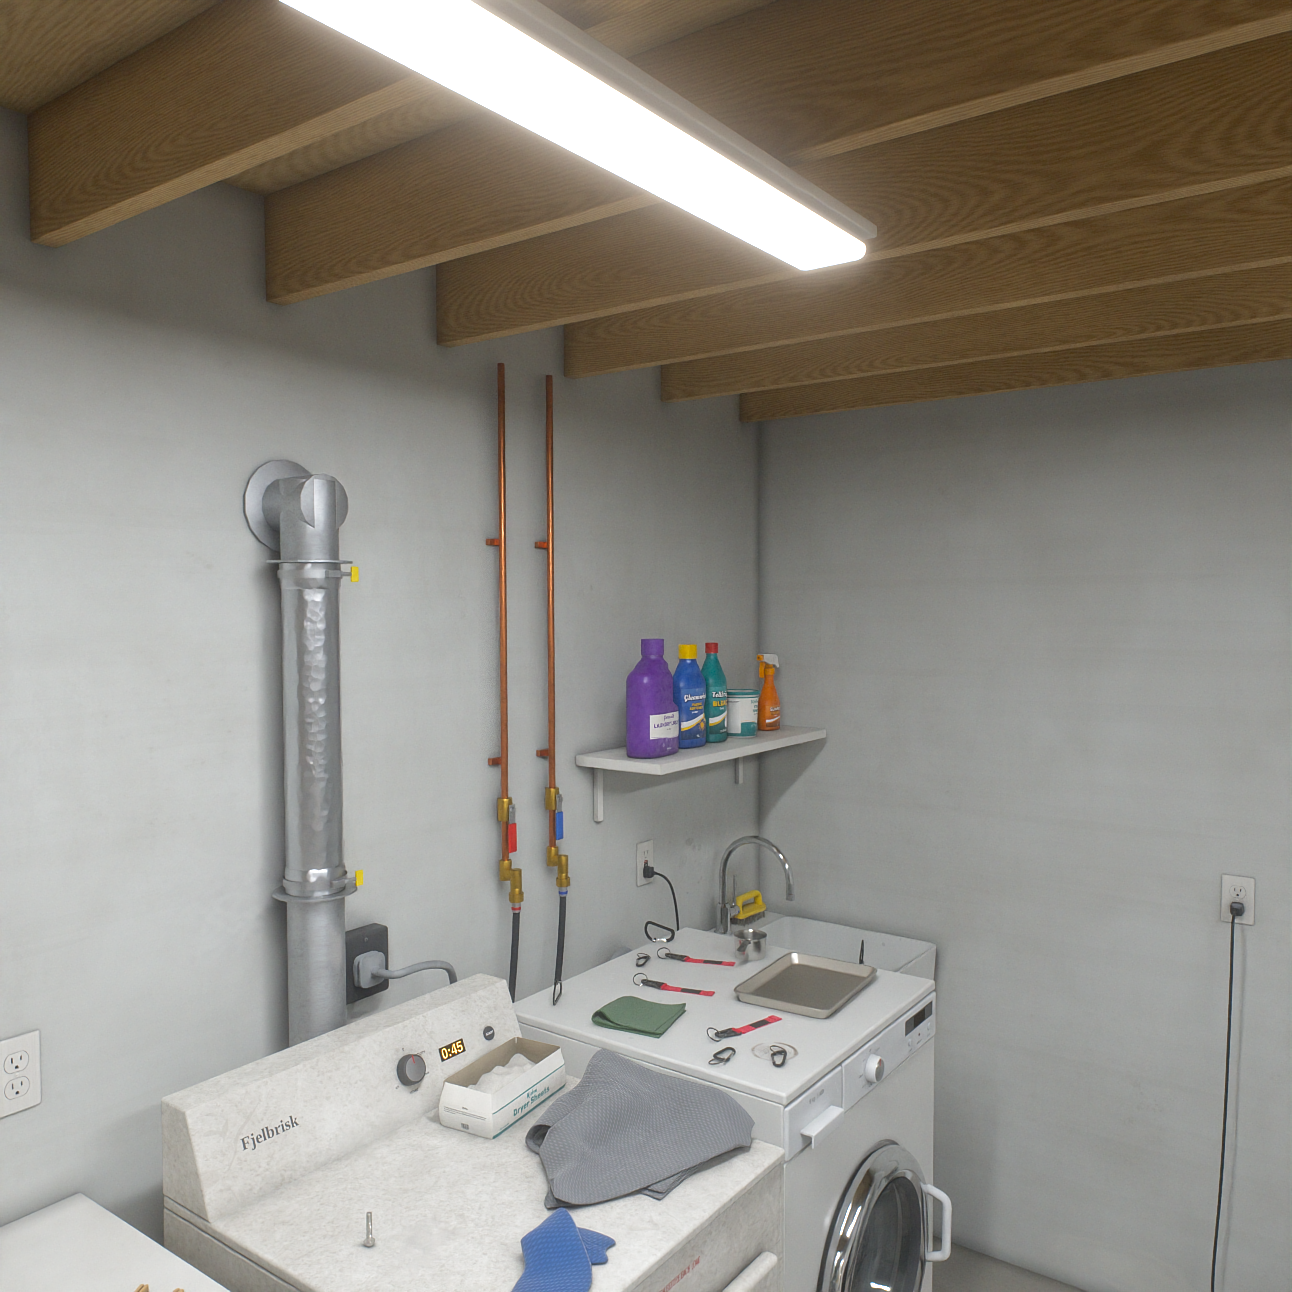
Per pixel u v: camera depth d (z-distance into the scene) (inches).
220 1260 61.08
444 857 90.56
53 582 64.48
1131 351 101.37
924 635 119.36
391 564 85.29
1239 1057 102.24
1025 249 75.84
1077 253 73.79
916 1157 91.42
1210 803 102.95
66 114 59.93
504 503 93.34
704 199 49.86
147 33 53.75
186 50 52.72
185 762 71.56
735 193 49.14
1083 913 110.28
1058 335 89.84
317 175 71.75
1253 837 100.89
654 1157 67.41
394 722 85.89
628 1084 72.41
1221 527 101.56
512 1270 57.20
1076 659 109.81
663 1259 58.75
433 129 64.82
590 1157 66.67
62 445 64.73
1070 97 58.50
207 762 72.84
